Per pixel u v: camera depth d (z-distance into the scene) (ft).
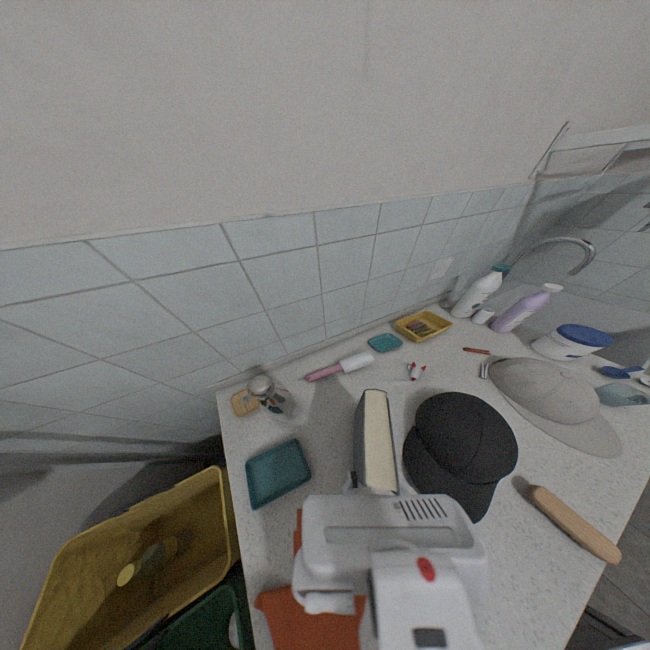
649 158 2.022
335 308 1.708
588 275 2.764
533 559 0.881
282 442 1.355
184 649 1.335
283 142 0.726
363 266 1.467
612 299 2.692
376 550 0.584
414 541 0.623
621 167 2.171
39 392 0.992
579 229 2.627
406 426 1.391
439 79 0.812
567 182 2.020
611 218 2.382
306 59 0.606
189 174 0.671
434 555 0.455
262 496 1.116
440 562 0.441
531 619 0.764
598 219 2.463
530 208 2.058
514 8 0.756
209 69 0.538
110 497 1.778
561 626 0.748
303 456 1.226
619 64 1.203
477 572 0.545
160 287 0.894
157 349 1.139
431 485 1.038
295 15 0.539
